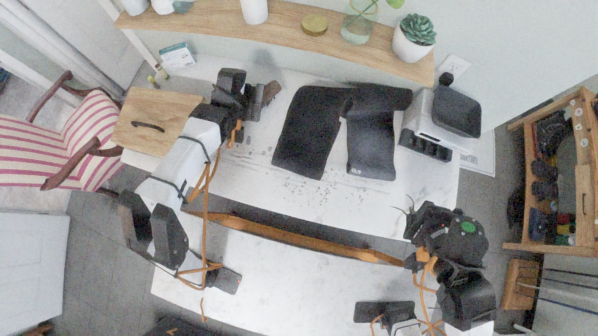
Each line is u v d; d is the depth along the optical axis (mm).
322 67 717
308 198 674
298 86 753
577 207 952
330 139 708
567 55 336
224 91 468
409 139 684
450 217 409
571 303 1036
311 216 663
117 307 1296
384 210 674
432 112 580
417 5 403
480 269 294
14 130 774
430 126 579
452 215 407
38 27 805
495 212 1588
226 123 444
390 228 662
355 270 675
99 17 1150
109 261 1376
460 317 263
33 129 905
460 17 388
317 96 690
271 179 682
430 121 583
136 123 556
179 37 693
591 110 963
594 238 800
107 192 1332
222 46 713
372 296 656
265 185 677
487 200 1609
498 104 594
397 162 709
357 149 704
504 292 1420
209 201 1532
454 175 708
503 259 1496
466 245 291
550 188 1341
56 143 1032
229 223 1296
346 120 717
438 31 447
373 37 470
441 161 704
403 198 684
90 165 1071
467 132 573
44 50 896
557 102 1221
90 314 1255
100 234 1418
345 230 1527
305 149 689
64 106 1648
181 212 692
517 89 502
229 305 632
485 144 1716
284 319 631
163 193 307
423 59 464
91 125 1099
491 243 1527
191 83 744
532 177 1445
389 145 706
